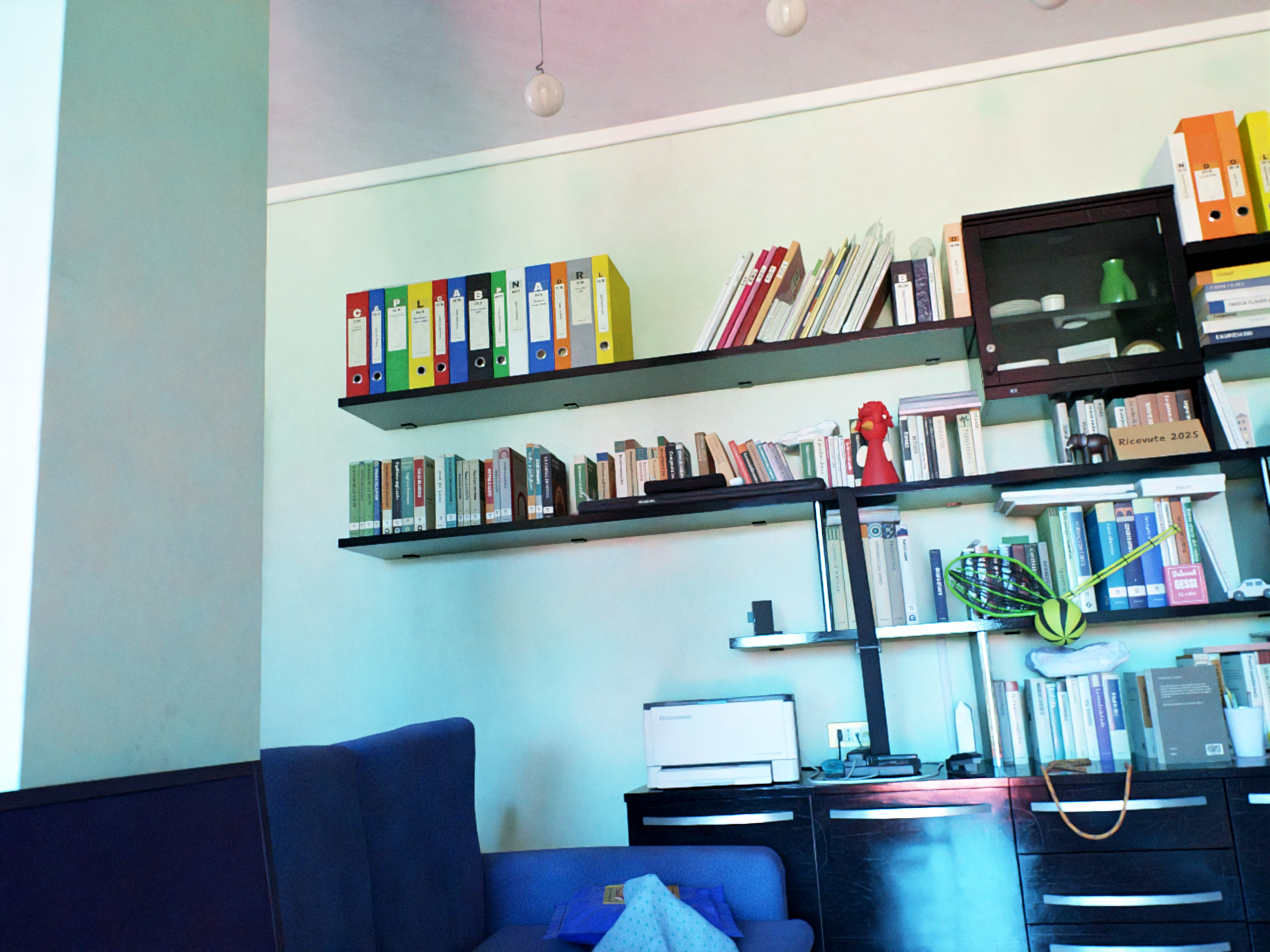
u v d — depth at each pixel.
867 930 2.395
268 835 1.020
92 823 0.810
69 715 0.841
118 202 0.963
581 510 3.022
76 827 0.793
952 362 3.162
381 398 3.211
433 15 2.921
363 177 3.721
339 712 3.392
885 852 2.418
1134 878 2.295
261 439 1.153
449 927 2.178
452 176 3.672
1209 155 2.782
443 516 3.149
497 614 3.334
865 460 2.902
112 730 0.886
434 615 3.381
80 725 0.852
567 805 3.171
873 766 2.547
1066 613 2.553
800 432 3.068
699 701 2.652
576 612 3.278
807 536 3.162
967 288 2.908
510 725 3.257
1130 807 2.285
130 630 0.920
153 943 0.838
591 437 3.375
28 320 0.863
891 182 3.311
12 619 0.812
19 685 0.800
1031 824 2.361
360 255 3.696
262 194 1.208
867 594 2.775
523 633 3.303
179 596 0.989
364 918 1.873
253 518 1.122
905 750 2.986
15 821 0.741
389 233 3.686
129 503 0.936
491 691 3.291
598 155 3.560
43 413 0.848
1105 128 3.192
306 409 3.628
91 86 0.944
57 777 0.823
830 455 3.005
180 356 1.029
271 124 3.405
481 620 3.342
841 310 2.965
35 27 0.922
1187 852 2.282
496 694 3.286
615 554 3.285
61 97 0.905
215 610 1.041
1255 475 2.679
